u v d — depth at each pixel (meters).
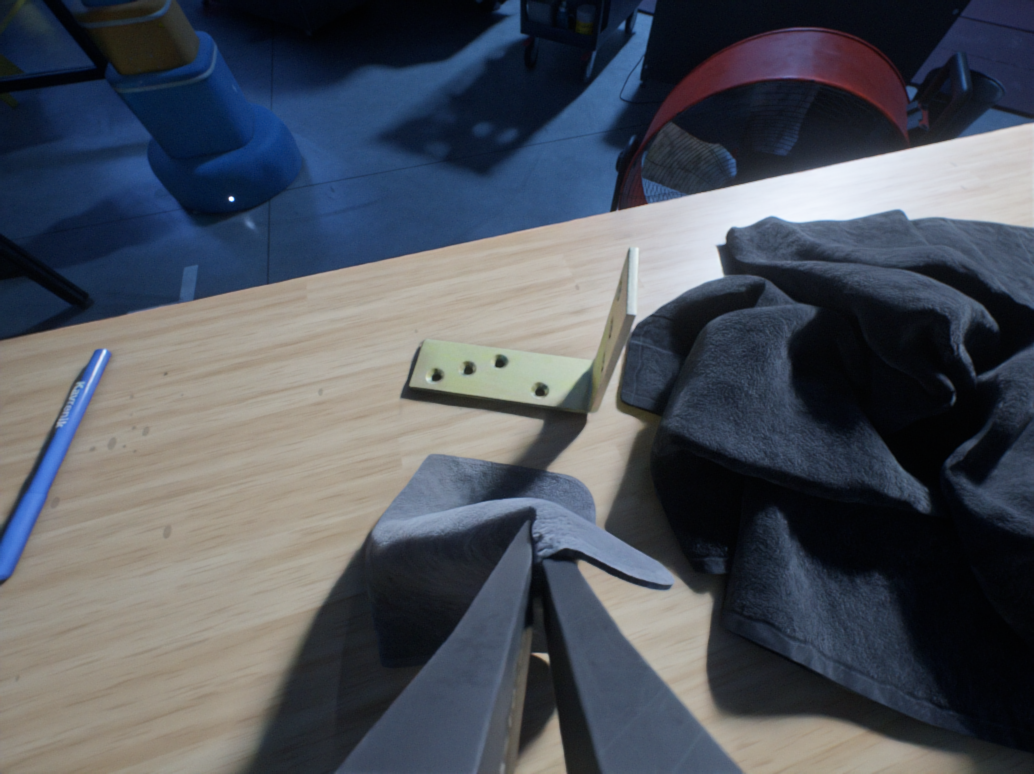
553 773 0.183
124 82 1.353
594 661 0.060
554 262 0.335
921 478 0.236
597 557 0.084
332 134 1.972
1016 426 0.201
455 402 0.273
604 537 0.096
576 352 0.292
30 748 0.189
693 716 0.051
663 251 0.340
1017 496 0.195
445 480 0.244
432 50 2.377
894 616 0.204
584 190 1.754
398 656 0.201
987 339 0.227
